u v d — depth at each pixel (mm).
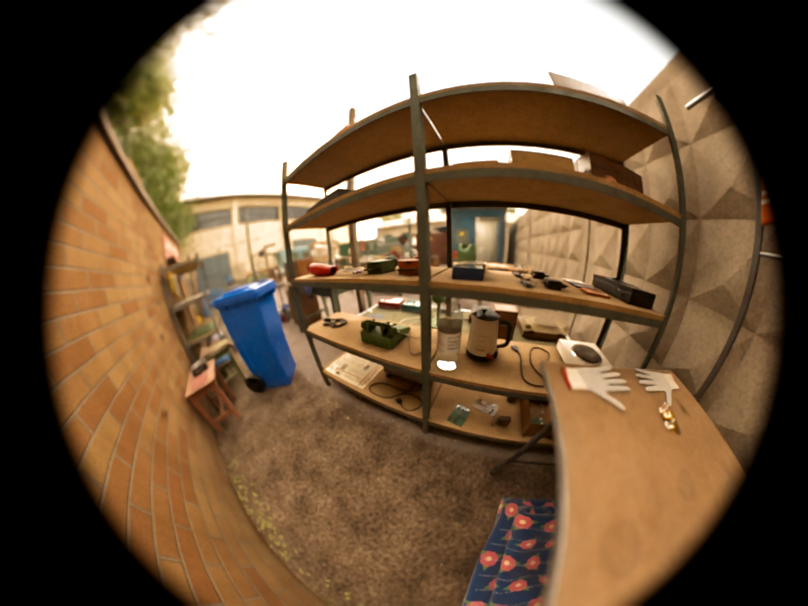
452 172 332
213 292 5576
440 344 593
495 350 656
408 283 518
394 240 3687
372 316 1497
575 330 1002
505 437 598
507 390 497
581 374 251
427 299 505
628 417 104
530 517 201
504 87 138
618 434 94
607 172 177
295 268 1607
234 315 775
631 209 166
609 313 259
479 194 509
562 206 422
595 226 658
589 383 220
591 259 778
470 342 665
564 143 279
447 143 517
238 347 846
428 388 659
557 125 206
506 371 573
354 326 1022
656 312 161
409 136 467
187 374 497
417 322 1358
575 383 234
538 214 1953
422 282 491
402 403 881
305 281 787
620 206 195
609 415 136
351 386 1004
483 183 398
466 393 917
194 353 821
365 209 707
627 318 225
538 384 476
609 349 528
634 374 174
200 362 568
